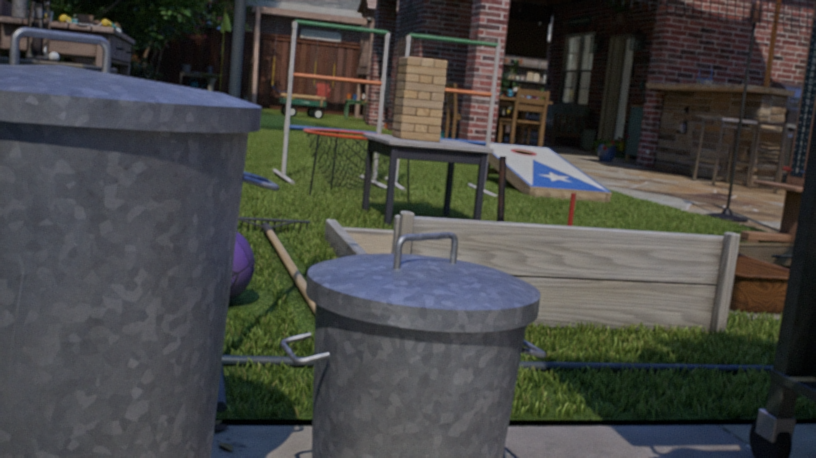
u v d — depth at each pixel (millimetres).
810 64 4474
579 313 2412
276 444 1437
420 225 2260
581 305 2409
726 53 11452
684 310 2491
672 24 11199
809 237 1456
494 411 1137
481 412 1118
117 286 880
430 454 1101
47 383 866
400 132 4037
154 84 959
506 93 13114
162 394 950
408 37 5638
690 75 11380
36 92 796
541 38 17861
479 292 1103
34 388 863
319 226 3629
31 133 811
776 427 1503
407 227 2210
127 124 835
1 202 818
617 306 2437
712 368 2088
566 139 16877
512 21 17663
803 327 1484
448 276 1148
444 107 13624
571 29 16931
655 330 2431
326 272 1157
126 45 5271
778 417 1504
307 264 2849
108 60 1046
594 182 6211
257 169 5959
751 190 9045
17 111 792
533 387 1857
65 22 4290
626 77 15435
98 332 879
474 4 10820
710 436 1670
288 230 3555
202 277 970
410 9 14061
